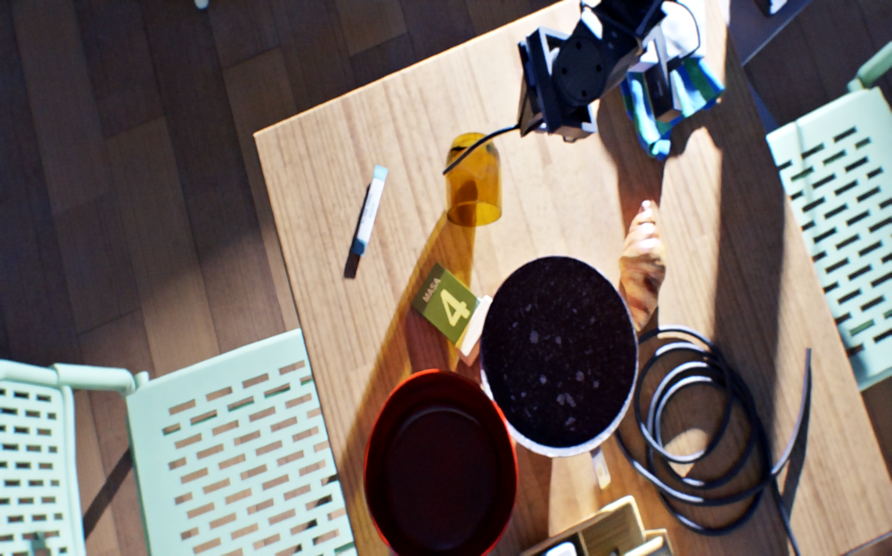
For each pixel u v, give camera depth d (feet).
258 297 6.739
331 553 4.983
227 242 6.814
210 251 6.802
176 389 5.137
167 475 5.052
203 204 6.867
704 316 4.200
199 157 6.934
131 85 7.040
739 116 4.374
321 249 4.261
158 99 7.018
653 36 3.429
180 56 7.082
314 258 4.254
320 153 4.346
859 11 7.135
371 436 3.534
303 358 5.171
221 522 6.448
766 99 7.006
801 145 5.390
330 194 4.309
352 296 4.221
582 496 4.056
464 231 4.275
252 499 5.044
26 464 6.524
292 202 4.303
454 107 4.386
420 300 4.201
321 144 4.354
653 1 3.189
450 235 4.272
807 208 6.850
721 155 4.339
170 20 7.136
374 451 3.611
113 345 6.677
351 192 4.311
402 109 4.385
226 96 7.022
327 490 5.049
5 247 6.811
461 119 4.375
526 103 3.632
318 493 5.048
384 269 4.244
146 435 5.090
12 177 6.909
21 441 4.402
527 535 4.026
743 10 4.845
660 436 4.102
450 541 3.735
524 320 4.066
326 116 4.379
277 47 7.094
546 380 4.063
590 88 3.185
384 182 4.319
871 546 6.408
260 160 4.342
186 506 5.025
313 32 7.115
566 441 3.867
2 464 6.524
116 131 6.973
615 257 4.251
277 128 4.369
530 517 4.040
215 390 5.140
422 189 4.313
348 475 4.075
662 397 4.134
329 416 4.122
